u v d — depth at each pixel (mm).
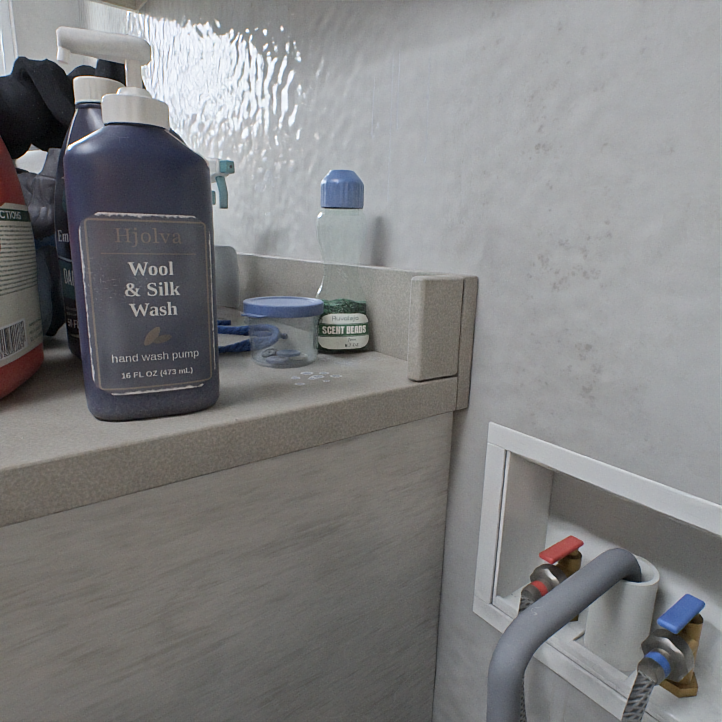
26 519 315
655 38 370
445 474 581
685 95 359
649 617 471
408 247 596
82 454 327
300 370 534
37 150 1189
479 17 484
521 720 499
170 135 362
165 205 355
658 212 382
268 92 801
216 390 410
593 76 407
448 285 495
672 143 369
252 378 500
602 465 436
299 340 684
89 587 366
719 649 463
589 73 410
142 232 351
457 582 598
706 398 372
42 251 596
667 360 389
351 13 626
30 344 458
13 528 330
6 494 306
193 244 370
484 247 511
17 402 414
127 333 361
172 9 1063
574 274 440
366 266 629
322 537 489
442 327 502
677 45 360
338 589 515
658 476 405
